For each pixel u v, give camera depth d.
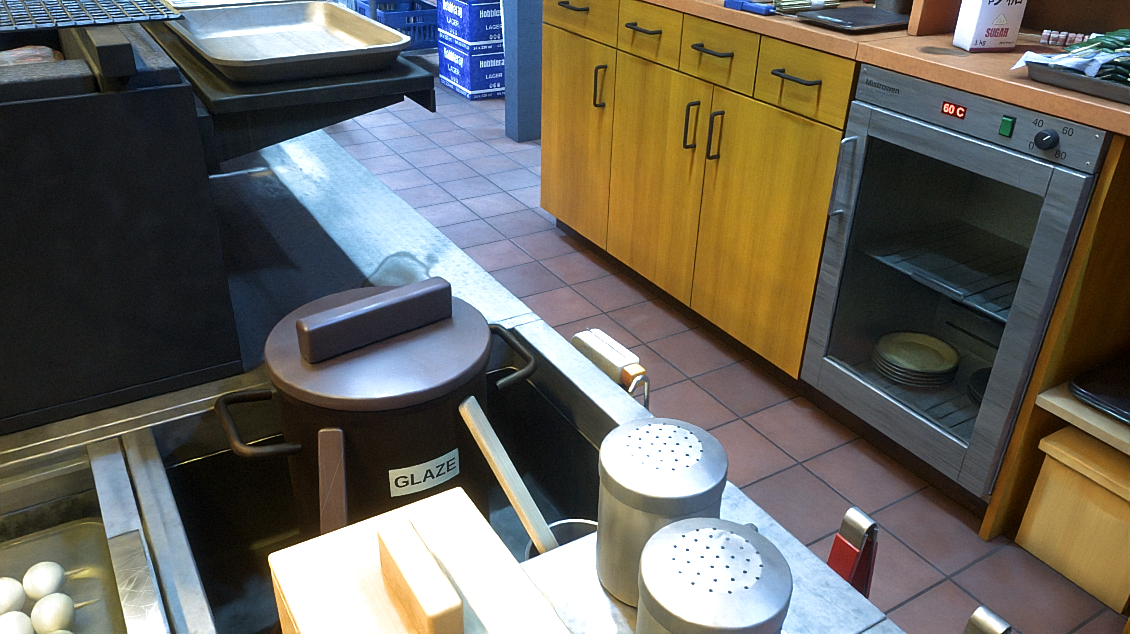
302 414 0.562
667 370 2.315
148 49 0.614
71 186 0.570
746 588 0.389
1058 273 1.500
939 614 1.614
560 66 2.715
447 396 0.563
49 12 0.598
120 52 0.542
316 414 0.555
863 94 1.758
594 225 2.766
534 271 2.807
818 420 2.136
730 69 2.070
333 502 0.548
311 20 0.802
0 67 0.558
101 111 0.560
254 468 0.694
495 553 0.415
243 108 0.610
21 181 0.554
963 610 1.623
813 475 1.953
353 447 0.560
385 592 0.393
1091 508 1.622
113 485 0.576
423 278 0.846
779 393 2.234
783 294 2.097
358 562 0.408
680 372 2.308
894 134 1.703
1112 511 1.588
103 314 0.616
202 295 0.647
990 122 1.539
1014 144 1.511
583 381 0.696
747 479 1.935
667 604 0.387
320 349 0.565
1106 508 1.597
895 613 1.613
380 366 0.569
